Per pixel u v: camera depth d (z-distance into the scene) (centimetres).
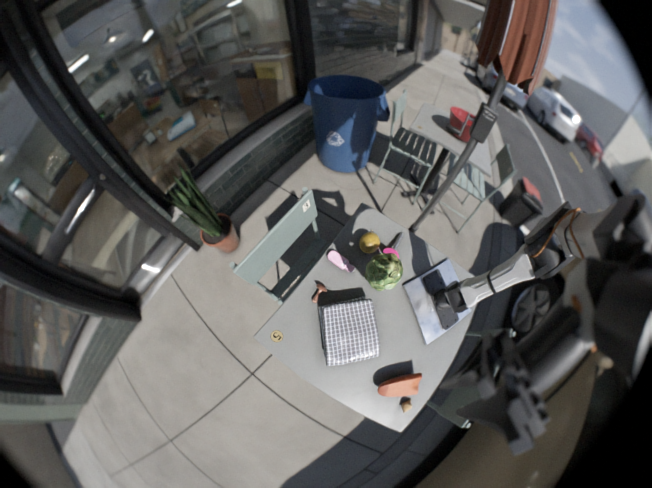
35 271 32.7
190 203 96.5
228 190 146.0
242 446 62.5
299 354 44.4
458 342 35.8
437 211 138.1
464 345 79.0
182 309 124.4
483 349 8.1
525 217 91.9
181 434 63.0
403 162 171.0
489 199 133.5
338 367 40.9
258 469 48.8
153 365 97.7
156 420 66.8
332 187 164.7
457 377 9.8
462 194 142.3
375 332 39.2
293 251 139.6
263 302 122.9
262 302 122.9
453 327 38.9
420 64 418.8
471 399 20.8
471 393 22.8
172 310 124.2
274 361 100.8
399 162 171.5
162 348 106.7
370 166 172.5
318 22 98.9
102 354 82.2
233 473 44.0
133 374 90.2
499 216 121.4
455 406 23.8
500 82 20.5
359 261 56.1
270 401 85.0
